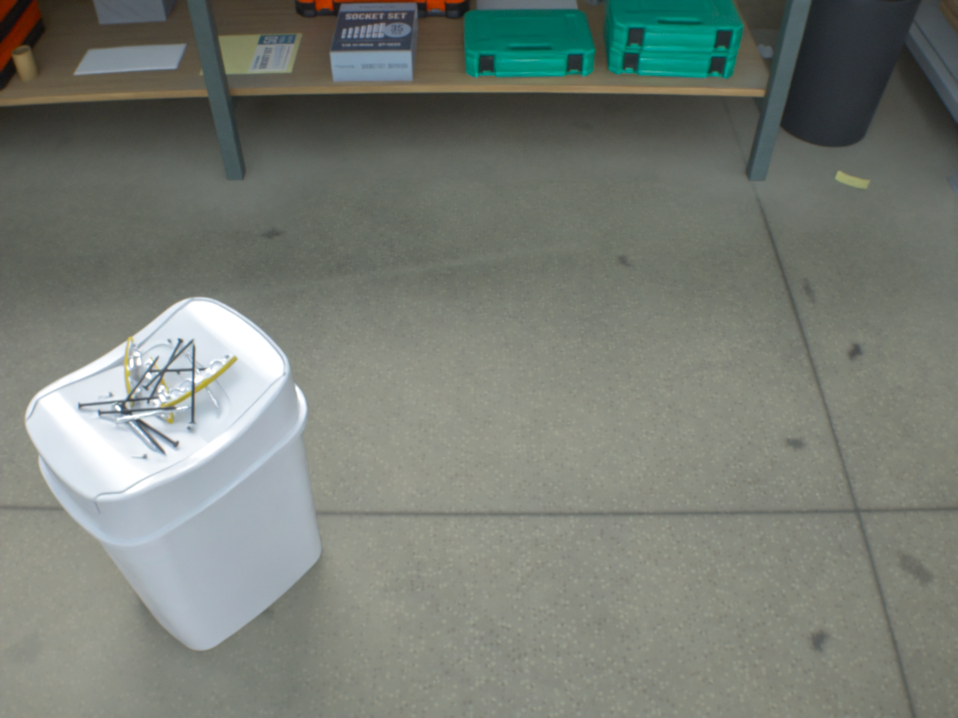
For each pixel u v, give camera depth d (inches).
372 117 91.12
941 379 67.82
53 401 44.23
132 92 79.28
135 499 40.78
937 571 56.94
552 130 89.40
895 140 88.94
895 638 53.96
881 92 83.93
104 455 42.05
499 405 66.43
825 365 68.82
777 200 82.17
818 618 55.02
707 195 82.58
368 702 51.90
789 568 57.38
